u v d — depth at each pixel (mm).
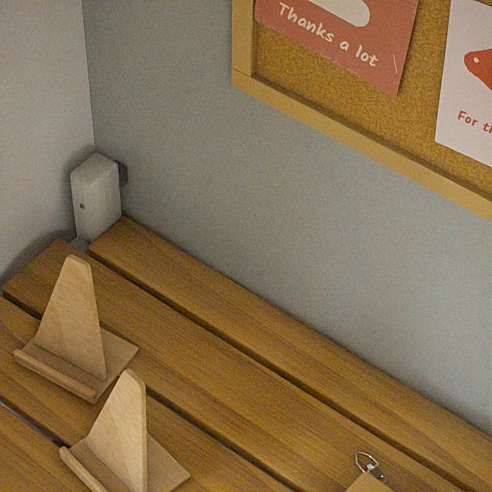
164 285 1385
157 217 1453
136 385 1143
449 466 1245
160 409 1281
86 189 1377
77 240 1446
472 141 1050
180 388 1298
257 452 1251
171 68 1267
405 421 1278
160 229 1465
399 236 1204
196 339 1339
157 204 1437
